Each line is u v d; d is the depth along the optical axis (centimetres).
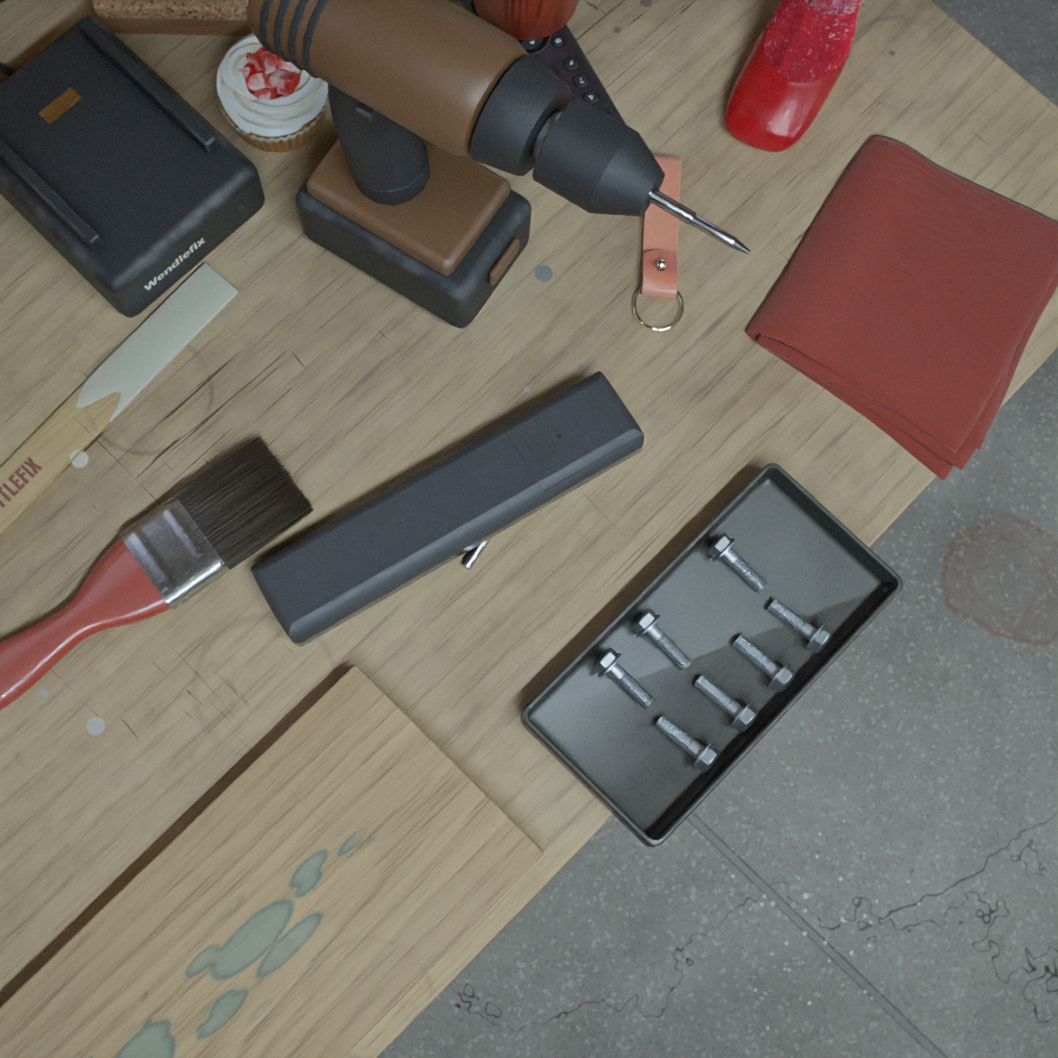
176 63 88.1
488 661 79.7
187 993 72.9
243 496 79.8
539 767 78.3
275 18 65.1
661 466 82.9
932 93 89.7
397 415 83.0
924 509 177.4
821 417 84.0
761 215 87.1
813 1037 161.3
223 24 87.3
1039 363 85.5
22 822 76.5
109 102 82.0
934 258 86.2
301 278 84.9
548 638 80.1
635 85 89.0
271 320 84.1
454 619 80.2
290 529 81.1
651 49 89.7
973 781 169.3
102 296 84.1
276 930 73.9
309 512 80.2
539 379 83.9
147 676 78.7
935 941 164.5
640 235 86.4
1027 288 85.7
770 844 166.5
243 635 79.5
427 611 80.2
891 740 170.1
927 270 86.0
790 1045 161.0
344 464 82.1
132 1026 72.4
